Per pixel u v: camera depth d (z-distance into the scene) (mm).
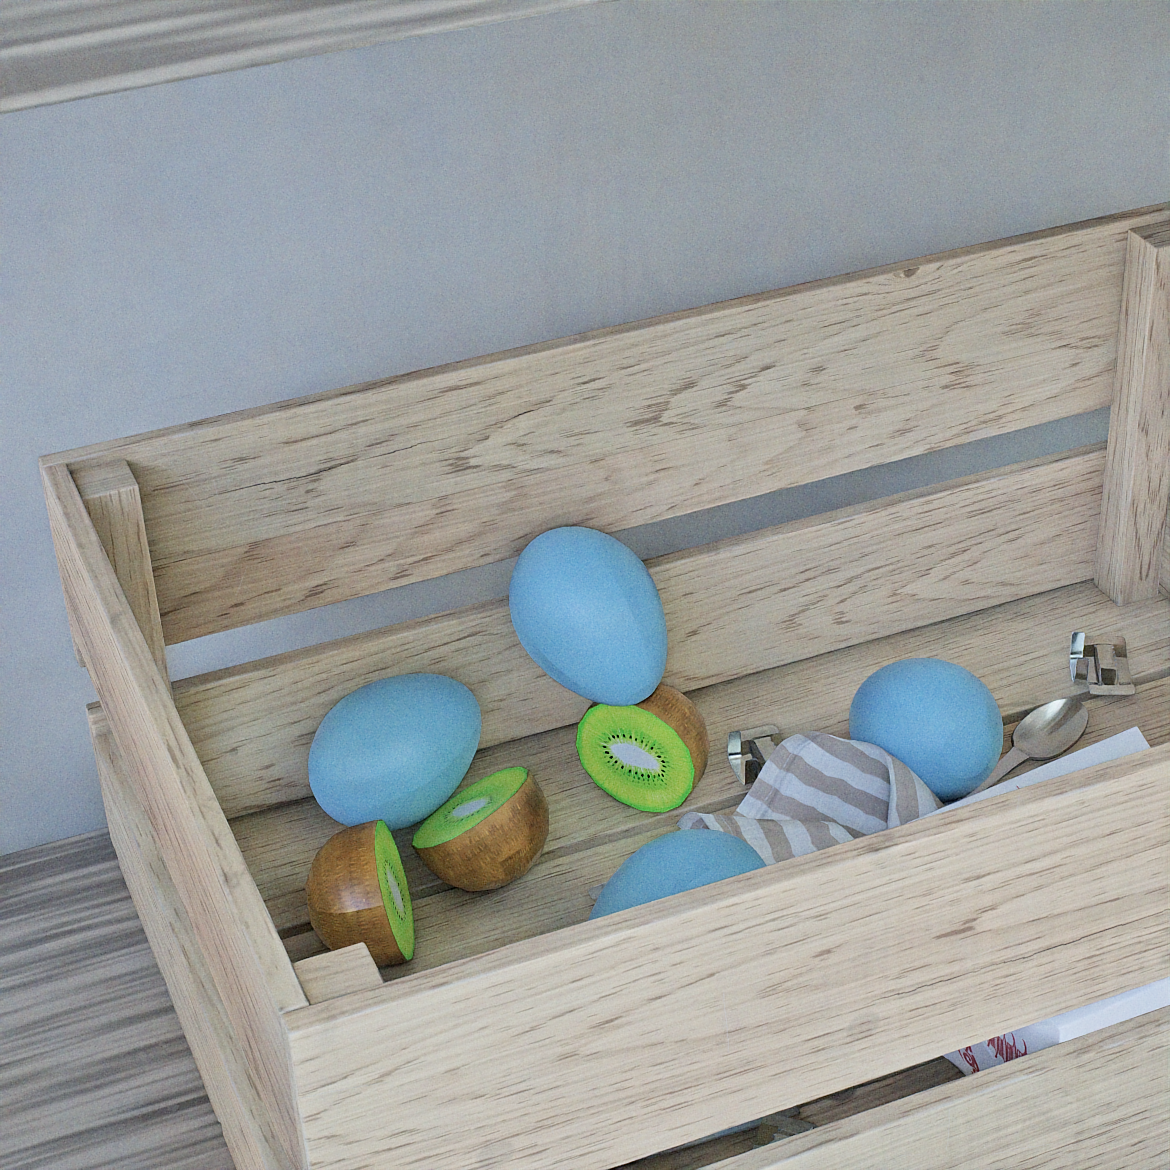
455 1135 667
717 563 1020
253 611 940
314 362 1041
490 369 925
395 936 889
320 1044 629
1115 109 1138
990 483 1057
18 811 1103
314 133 984
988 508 1064
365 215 1013
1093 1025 771
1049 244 1000
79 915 965
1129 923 736
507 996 647
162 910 854
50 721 1084
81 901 972
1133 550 1082
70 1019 915
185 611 928
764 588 1037
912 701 950
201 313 1007
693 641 1037
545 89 1015
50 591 1049
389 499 938
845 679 1059
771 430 994
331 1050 632
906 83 1084
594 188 1050
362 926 885
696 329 952
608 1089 682
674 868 867
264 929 657
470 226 1036
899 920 693
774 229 1098
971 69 1094
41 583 1045
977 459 1220
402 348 1054
